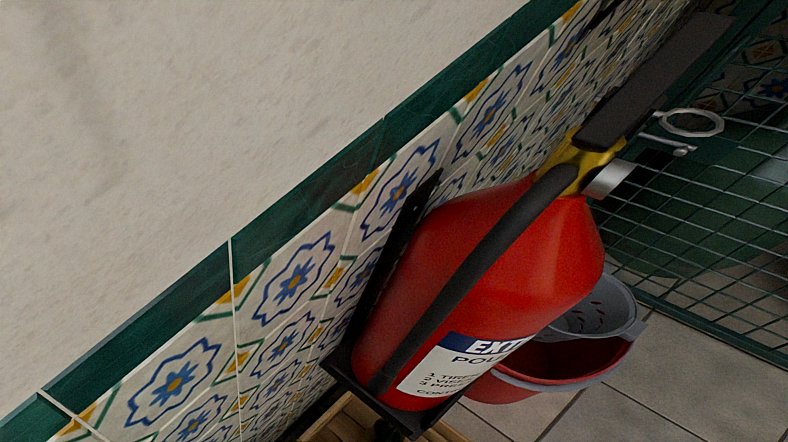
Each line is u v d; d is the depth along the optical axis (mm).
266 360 485
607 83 772
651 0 566
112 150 156
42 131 133
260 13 159
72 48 123
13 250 156
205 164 195
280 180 248
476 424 1073
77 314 206
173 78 152
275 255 309
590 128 291
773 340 1019
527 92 460
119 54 133
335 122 245
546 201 297
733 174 915
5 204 142
